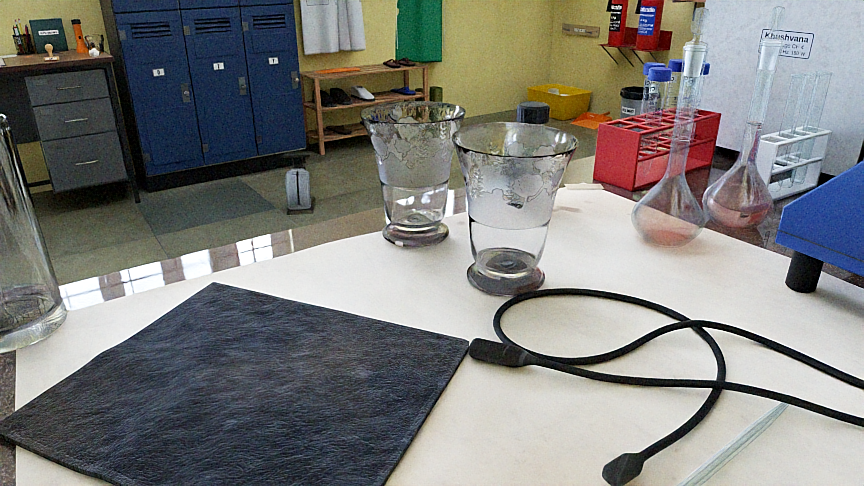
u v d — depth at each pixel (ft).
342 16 12.935
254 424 1.046
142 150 10.366
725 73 2.421
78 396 1.114
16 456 0.991
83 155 9.655
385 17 13.668
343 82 13.656
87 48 9.966
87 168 9.757
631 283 1.533
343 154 12.943
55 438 1.014
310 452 0.985
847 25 2.011
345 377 1.170
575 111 15.803
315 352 1.246
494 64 15.920
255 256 1.695
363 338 1.293
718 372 1.172
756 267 1.607
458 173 11.703
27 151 10.609
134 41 9.692
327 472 0.946
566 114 15.654
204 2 10.083
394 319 1.385
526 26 16.075
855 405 1.094
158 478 0.933
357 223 1.908
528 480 0.947
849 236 1.318
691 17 13.151
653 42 13.469
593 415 1.082
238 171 11.652
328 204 10.230
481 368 1.214
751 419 1.066
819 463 0.966
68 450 0.988
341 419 1.058
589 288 1.511
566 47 16.379
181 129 10.602
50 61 8.977
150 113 10.215
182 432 1.024
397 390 1.131
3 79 9.881
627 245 1.741
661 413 1.085
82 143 9.585
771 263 1.621
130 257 8.407
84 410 1.080
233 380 1.158
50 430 1.032
